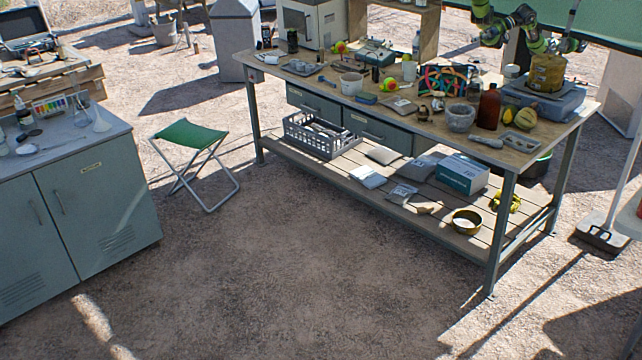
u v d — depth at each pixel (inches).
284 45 127.47
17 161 87.64
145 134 156.97
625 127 146.99
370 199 112.47
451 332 92.50
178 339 93.24
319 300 99.79
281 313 97.45
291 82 114.44
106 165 96.10
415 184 116.49
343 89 102.40
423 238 113.62
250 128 157.86
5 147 89.02
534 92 92.20
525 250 109.37
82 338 94.12
